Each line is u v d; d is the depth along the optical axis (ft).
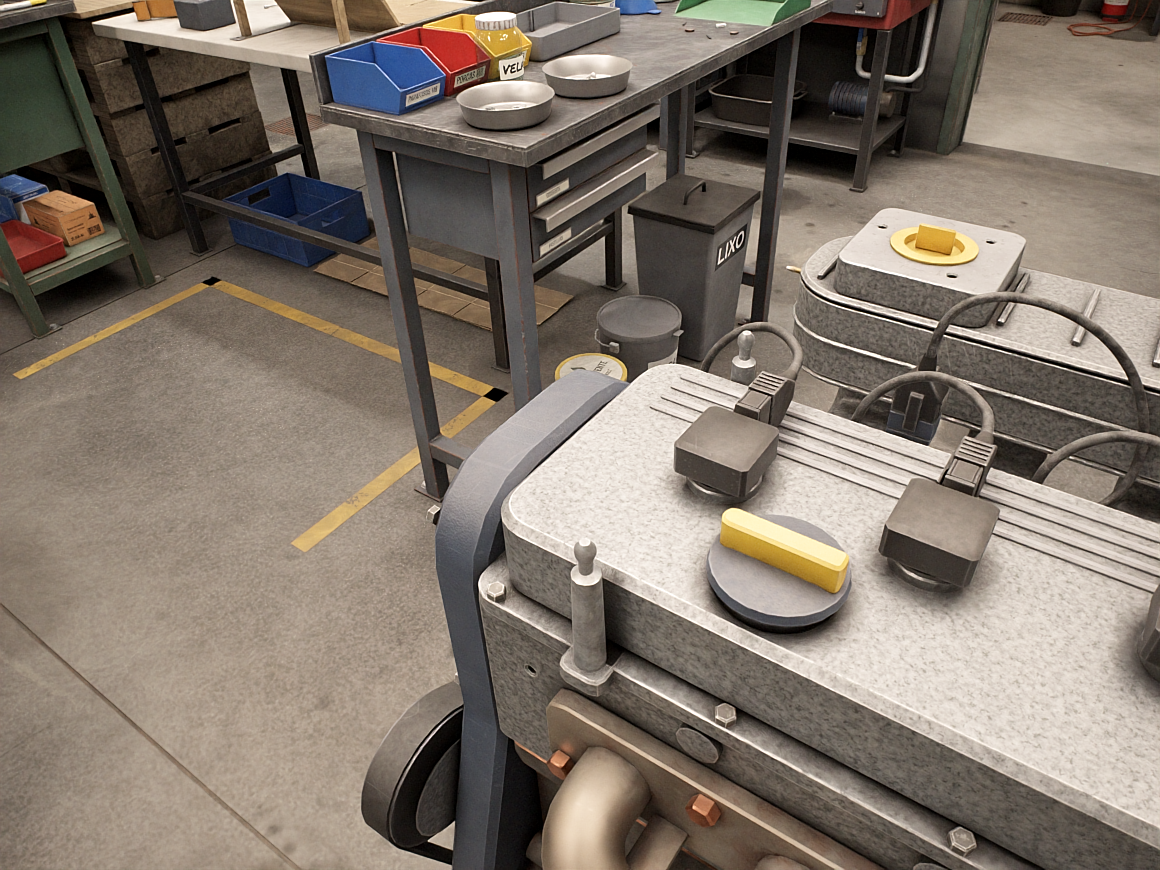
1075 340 1.495
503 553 1.317
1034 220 9.744
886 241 1.695
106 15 8.923
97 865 4.209
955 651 0.962
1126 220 9.669
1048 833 0.863
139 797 4.497
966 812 0.920
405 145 4.498
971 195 10.368
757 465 1.136
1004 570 1.055
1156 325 1.544
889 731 0.924
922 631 0.986
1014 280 1.697
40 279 8.270
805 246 9.408
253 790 4.511
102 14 8.885
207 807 4.441
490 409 7.187
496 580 1.273
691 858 1.371
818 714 0.981
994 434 1.626
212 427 7.137
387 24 7.091
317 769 4.598
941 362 1.612
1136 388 1.378
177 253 9.911
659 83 4.675
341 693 4.984
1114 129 12.088
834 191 10.604
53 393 7.649
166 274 9.482
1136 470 1.446
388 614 5.450
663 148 11.991
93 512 6.337
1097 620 0.987
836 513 1.148
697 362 7.637
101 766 4.650
